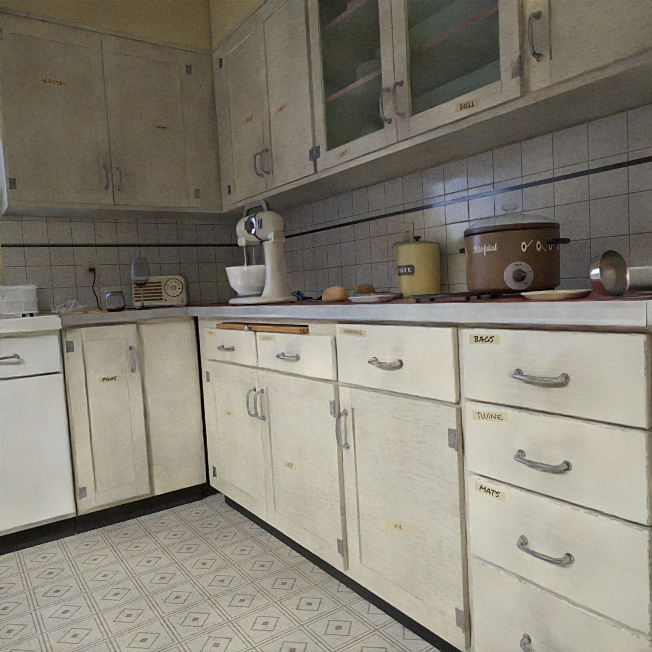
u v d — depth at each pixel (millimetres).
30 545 2182
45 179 2384
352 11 1901
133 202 2590
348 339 1501
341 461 1603
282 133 2280
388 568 1455
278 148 2316
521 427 1064
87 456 2214
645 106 1405
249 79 2470
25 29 2320
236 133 2619
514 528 1098
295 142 2205
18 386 2069
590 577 972
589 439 951
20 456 2079
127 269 2885
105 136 2512
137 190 2607
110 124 2523
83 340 2195
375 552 1496
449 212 1971
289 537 2052
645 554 889
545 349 1007
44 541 2210
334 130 2117
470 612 1243
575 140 1564
